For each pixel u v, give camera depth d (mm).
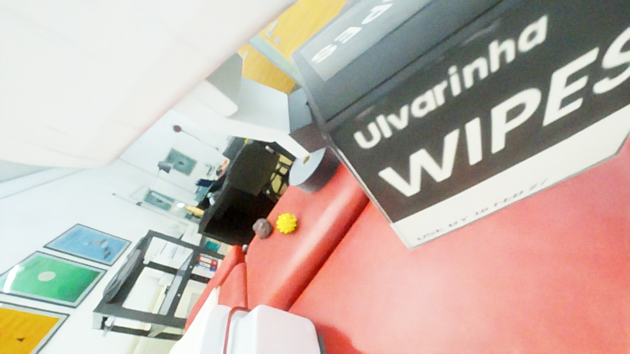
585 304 114
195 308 813
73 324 1613
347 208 384
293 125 61
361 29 56
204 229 1613
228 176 1401
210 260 2840
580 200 137
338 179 432
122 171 3991
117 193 3363
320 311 286
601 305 109
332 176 452
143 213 3349
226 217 2006
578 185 141
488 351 137
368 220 307
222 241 1656
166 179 4745
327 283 306
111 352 1613
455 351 151
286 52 1807
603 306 109
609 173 131
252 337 198
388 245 253
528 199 162
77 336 1565
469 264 174
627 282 106
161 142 4475
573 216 136
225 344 185
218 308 235
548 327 121
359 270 270
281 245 486
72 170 3146
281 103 64
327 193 439
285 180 2285
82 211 2629
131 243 2697
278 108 62
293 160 1731
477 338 145
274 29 1728
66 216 2419
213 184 1710
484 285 158
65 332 1539
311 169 447
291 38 1799
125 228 2849
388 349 190
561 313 120
